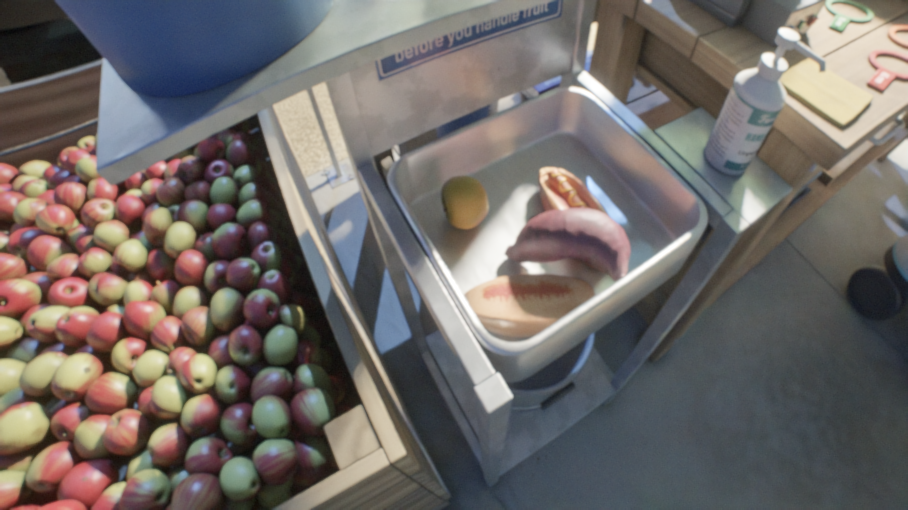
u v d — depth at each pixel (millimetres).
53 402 589
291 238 1091
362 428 458
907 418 1117
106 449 551
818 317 1308
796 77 570
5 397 571
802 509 1004
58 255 729
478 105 646
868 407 1139
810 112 537
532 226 548
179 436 554
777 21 600
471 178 607
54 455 527
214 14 224
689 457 1100
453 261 613
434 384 1239
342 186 1653
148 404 577
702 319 1324
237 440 572
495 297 532
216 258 760
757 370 1222
